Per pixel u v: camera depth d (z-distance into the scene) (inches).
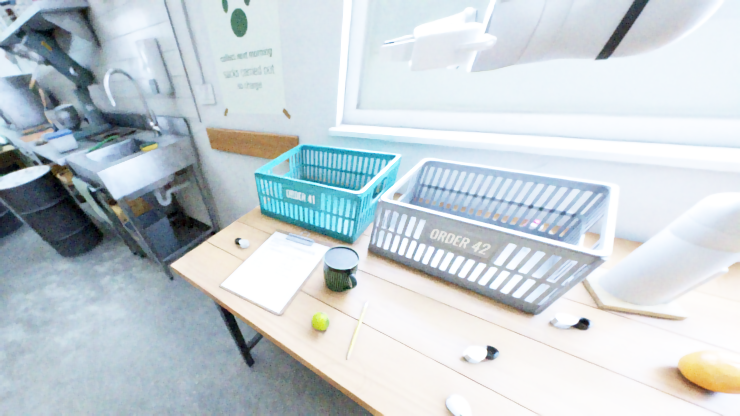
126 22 51.53
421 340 19.76
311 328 21.92
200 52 44.47
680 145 20.55
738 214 13.82
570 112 23.96
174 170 62.00
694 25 10.01
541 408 15.54
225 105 48.44
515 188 27.95
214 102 49.46
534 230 25.35
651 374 16.03
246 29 36.46
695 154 19.34
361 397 17.39
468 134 28.23
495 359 17.98
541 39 11.86
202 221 91.46
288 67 35.98
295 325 22.37
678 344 17.06
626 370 16.38
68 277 85.27
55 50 67.06
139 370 56.05
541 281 18.21
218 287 27.22
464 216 29.07
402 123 32.69
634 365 16.52
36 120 107.43
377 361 19.04
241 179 60.05
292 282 26.03
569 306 20.11
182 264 31.03
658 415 14.54
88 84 74.77
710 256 15.33
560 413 15.23
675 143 20.83
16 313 75.61
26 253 101.10
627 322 18.58
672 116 20.42
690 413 14.41
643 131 21.46
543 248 16.95
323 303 23.71
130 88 66.29
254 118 45.85
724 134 19.24
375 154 31.65
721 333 17.19
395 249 27.43
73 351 62.39
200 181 69.48
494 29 12.09
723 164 18.49
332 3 28.25
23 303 78.57
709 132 19.58
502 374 17.22
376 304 22.80
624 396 15.40
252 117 46.01
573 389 16.03
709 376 14.42
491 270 23.55
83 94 75.10
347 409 44.74
